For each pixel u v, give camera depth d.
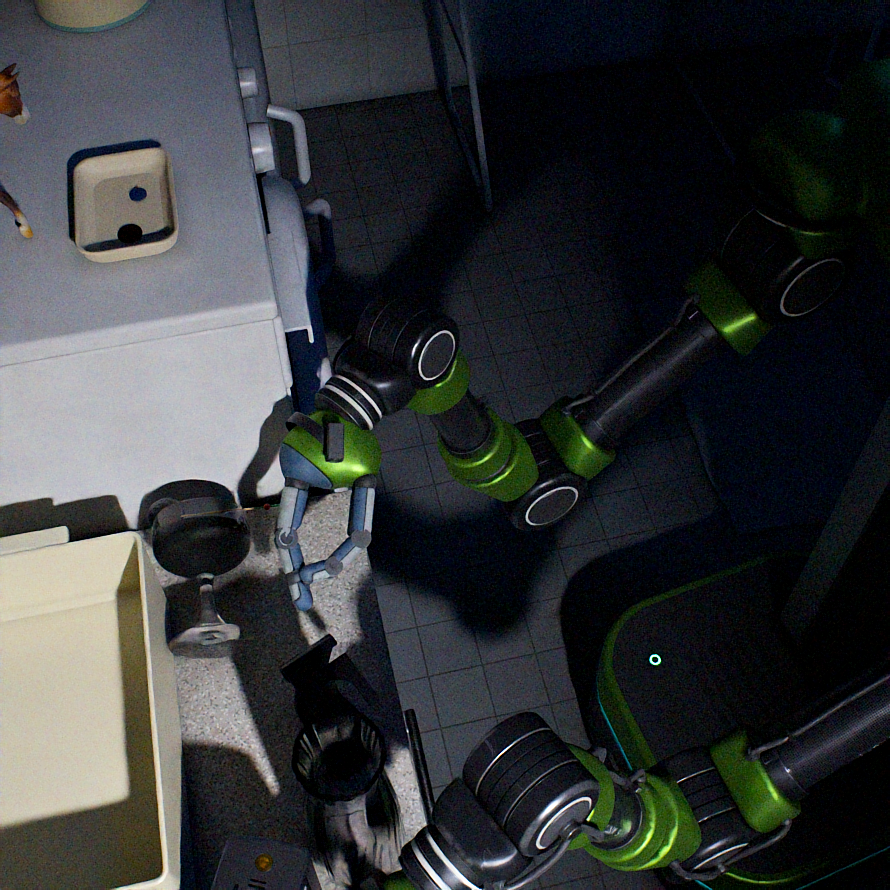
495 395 2.389
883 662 0.991
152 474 1.085
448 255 2.640
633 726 1.680
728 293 1.194
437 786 1.887
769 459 2.278
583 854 1.817
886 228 1.027
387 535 2.183
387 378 0.994
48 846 0.918
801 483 2.242
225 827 0.958
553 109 2.964
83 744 0.971
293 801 0.971
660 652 1.751
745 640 1.762
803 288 1.147
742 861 1.558
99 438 1.026
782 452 2.288
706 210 2.729
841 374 2.407
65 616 1.046
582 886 1.787
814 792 1.616
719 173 2.810
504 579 2.124
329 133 2.910
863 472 1.420
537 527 1.324
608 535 2.180
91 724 0.982
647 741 1.665
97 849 0.917
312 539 1.130
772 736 1.015
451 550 2.163
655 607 1.799
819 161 1.045
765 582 1.824
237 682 1.038
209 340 0.958
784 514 2.194
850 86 1.091
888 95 1.066
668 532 2.183
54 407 0.980
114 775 0.954
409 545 2.170
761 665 1.737
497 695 1.985
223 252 0.978
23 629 1.038
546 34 2.956
